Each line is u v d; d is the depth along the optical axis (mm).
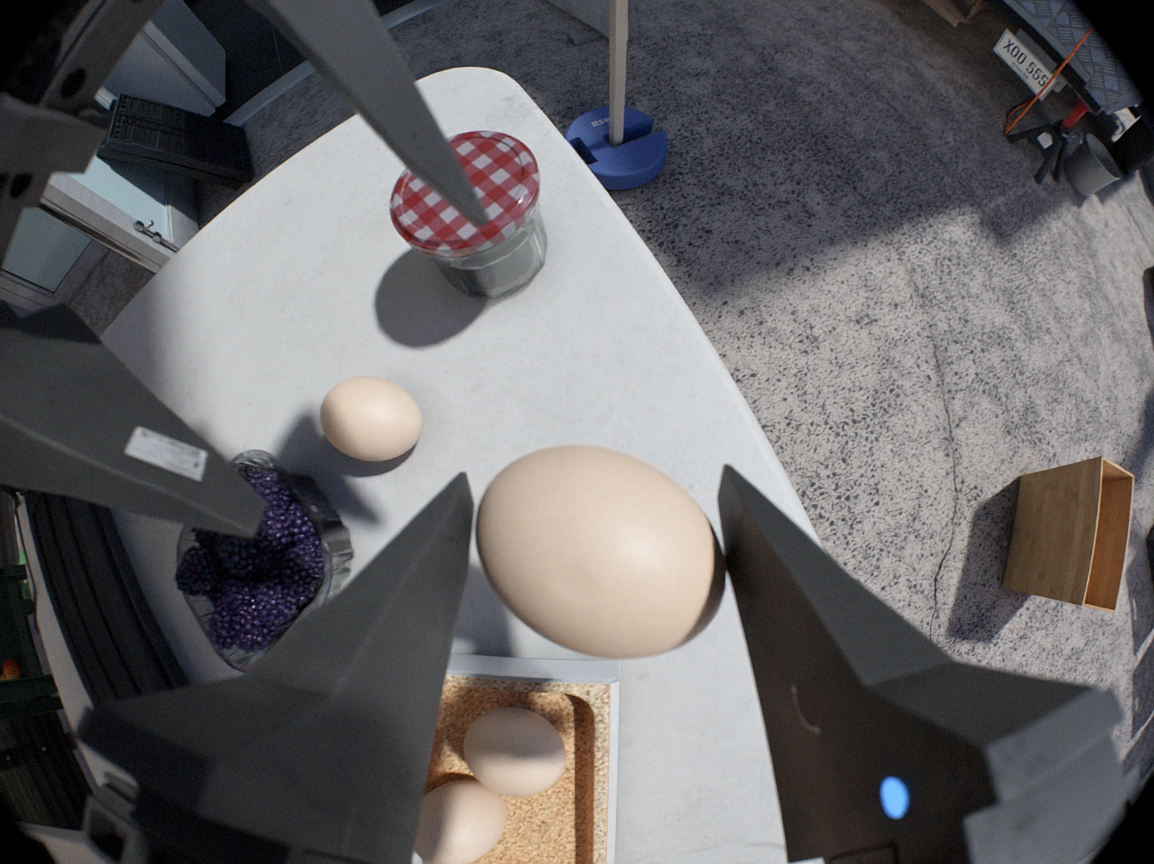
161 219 1041
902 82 1042
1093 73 458
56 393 51
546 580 80
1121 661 678
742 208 1027
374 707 59
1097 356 841
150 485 57
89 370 62
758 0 1150
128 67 859
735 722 210
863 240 982
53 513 241
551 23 1205
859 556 887
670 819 204
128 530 270
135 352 294
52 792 1039
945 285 940
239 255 289
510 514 87
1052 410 853
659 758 211
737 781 204
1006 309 908
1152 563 689
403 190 195
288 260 281
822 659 56
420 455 248
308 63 1332
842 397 939
